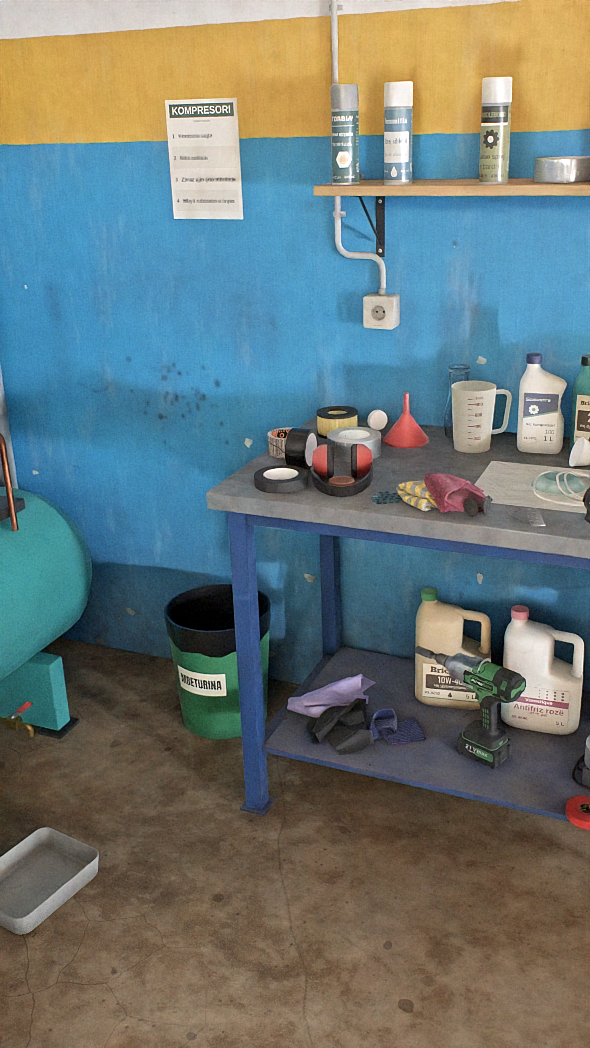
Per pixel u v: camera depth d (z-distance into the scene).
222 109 2.624
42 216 2.953
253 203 2.684
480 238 2.485
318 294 2.702
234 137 2.638
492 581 2.801
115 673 3.290
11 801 2.691
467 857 2.435
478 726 2.494
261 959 2.164
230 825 2.571
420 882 2.362
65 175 2.875
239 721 2.911
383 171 2.520
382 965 2.138
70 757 2.867
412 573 2.891
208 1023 2.017
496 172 2.237
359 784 2.710
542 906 2.281
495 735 2.451
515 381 2.577
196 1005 2.059
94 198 2.865
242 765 2.805
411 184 2.328
